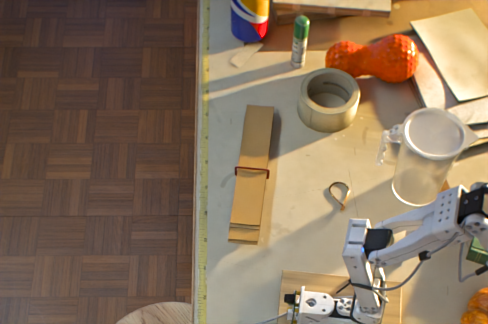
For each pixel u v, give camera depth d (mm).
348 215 1222
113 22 2449
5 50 2387
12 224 2100
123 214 2120
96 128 2254
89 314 1980
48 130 2248
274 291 1158
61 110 2283
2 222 2102
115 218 2114
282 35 1395
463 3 1440
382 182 1252
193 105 2299
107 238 2084
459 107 1298
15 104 2290
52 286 2015
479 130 1288
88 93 2314
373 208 1228
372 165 1267
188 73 2356
